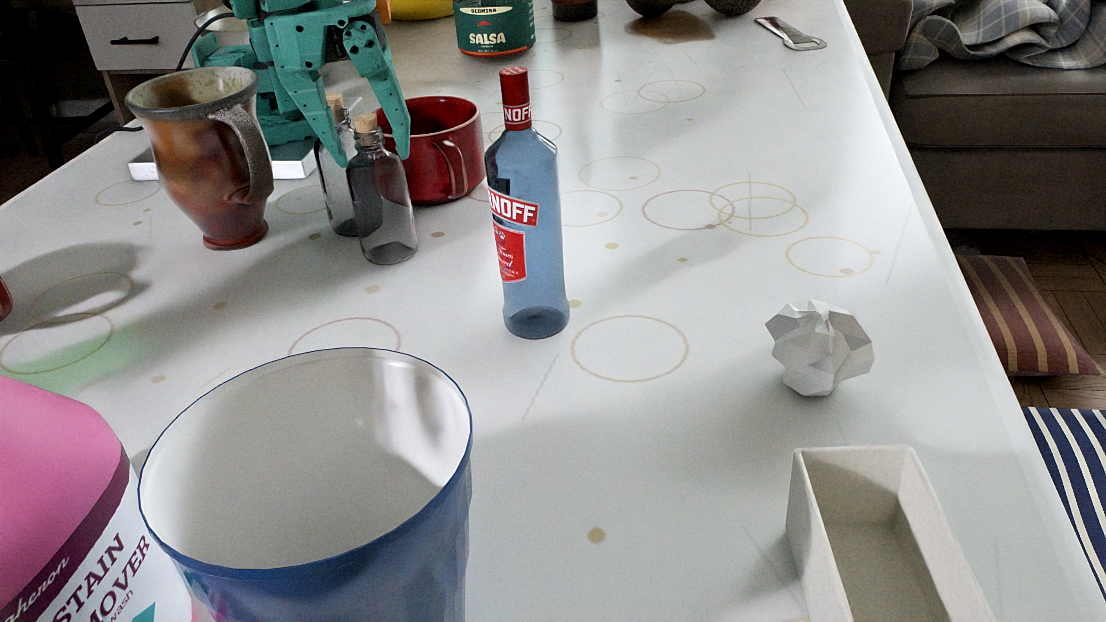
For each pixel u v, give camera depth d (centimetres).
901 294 52.4
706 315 52.0
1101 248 196.1
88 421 28.8
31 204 73.3
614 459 42.0
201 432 28.5
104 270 62.3
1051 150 176.0
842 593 29.2
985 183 180.9
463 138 65.1
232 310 56.3
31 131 314.4
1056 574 34.6
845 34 97.5
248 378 29.7
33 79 239.4
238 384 29.5
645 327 51.3
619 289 55.1
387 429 31.5
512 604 35.3
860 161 68.8
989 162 178.4
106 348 53.6
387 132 70.2
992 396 43.9
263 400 30.2
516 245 47.6
